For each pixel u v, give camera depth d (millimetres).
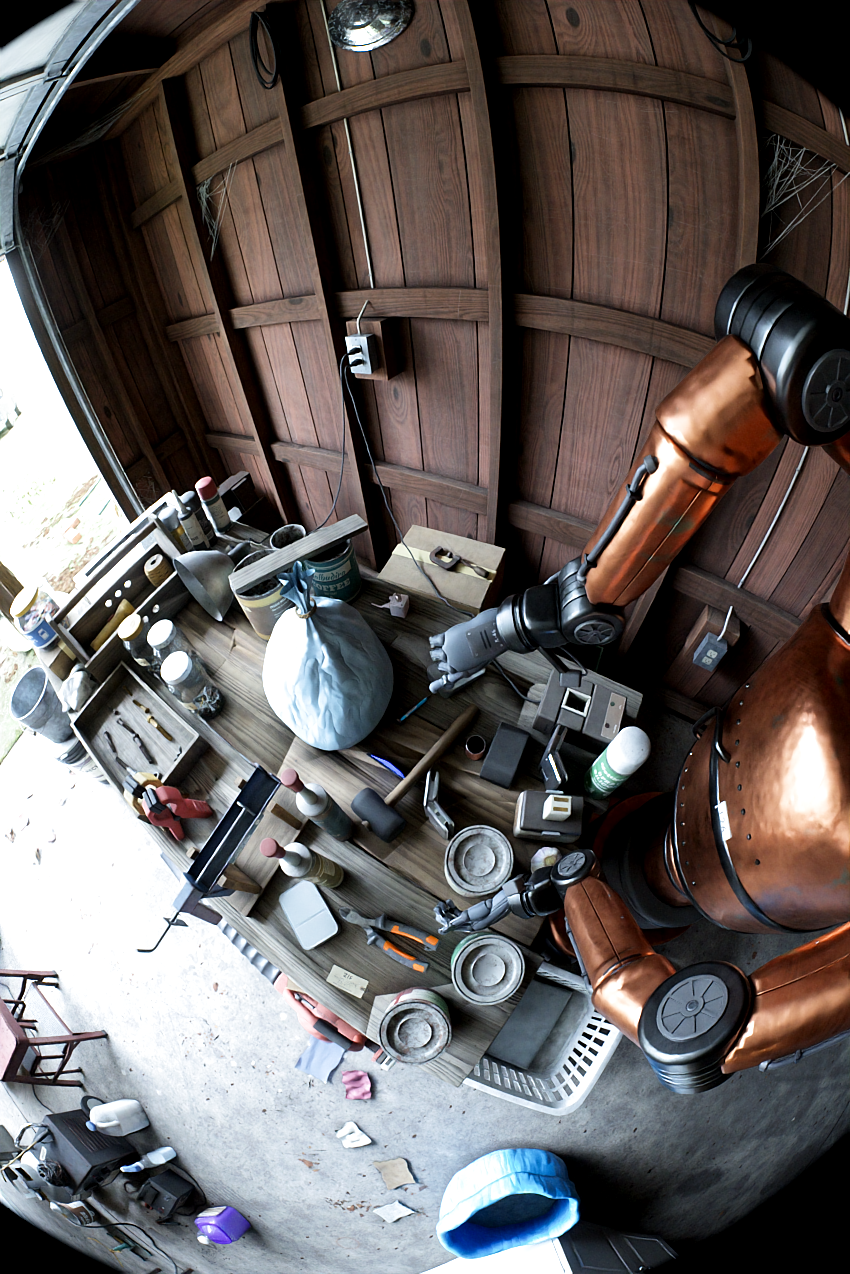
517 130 483
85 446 1625
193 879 558
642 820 717
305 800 556
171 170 885
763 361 133
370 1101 774
